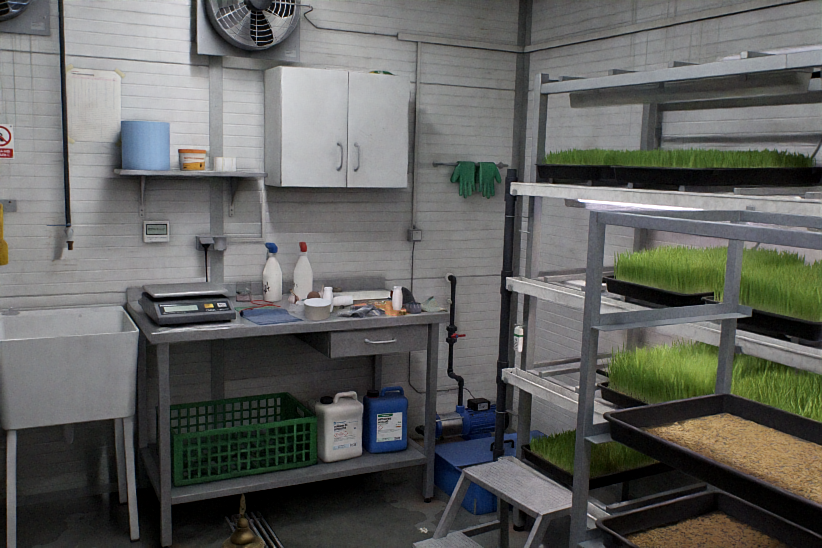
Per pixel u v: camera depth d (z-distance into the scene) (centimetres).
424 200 410.0
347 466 340.9
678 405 176.8
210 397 374.2
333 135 354.3
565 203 397.9
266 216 373.8
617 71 270.6
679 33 326.0
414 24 393.5
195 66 349.9
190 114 351.7
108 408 301.0
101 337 294.6
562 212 400.3
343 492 367.0
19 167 324.6
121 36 334.6
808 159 261.1
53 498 348.8
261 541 231.4
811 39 272.5
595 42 372.8
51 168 329.9
